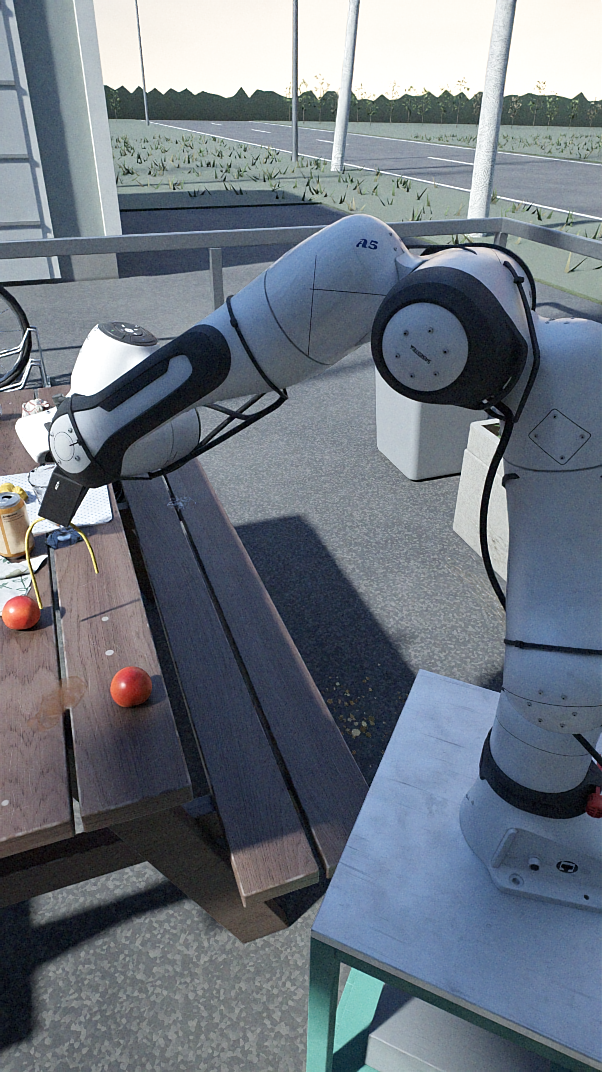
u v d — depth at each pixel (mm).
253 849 1095
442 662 2077
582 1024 682
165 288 6022
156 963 1349
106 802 835
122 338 775
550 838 765
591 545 585
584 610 591
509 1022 686
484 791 814
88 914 1428
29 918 1420
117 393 679
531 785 747
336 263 574
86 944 1378
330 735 1292
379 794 904
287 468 3145
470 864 823
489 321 500
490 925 763
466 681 2010
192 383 640
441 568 2491
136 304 5555
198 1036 1245
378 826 865
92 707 964
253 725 1311
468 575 2456
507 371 526
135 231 8487
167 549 1813
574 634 588
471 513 2552
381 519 2775
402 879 806
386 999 1013
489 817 806
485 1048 963
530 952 739
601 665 581
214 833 1221
